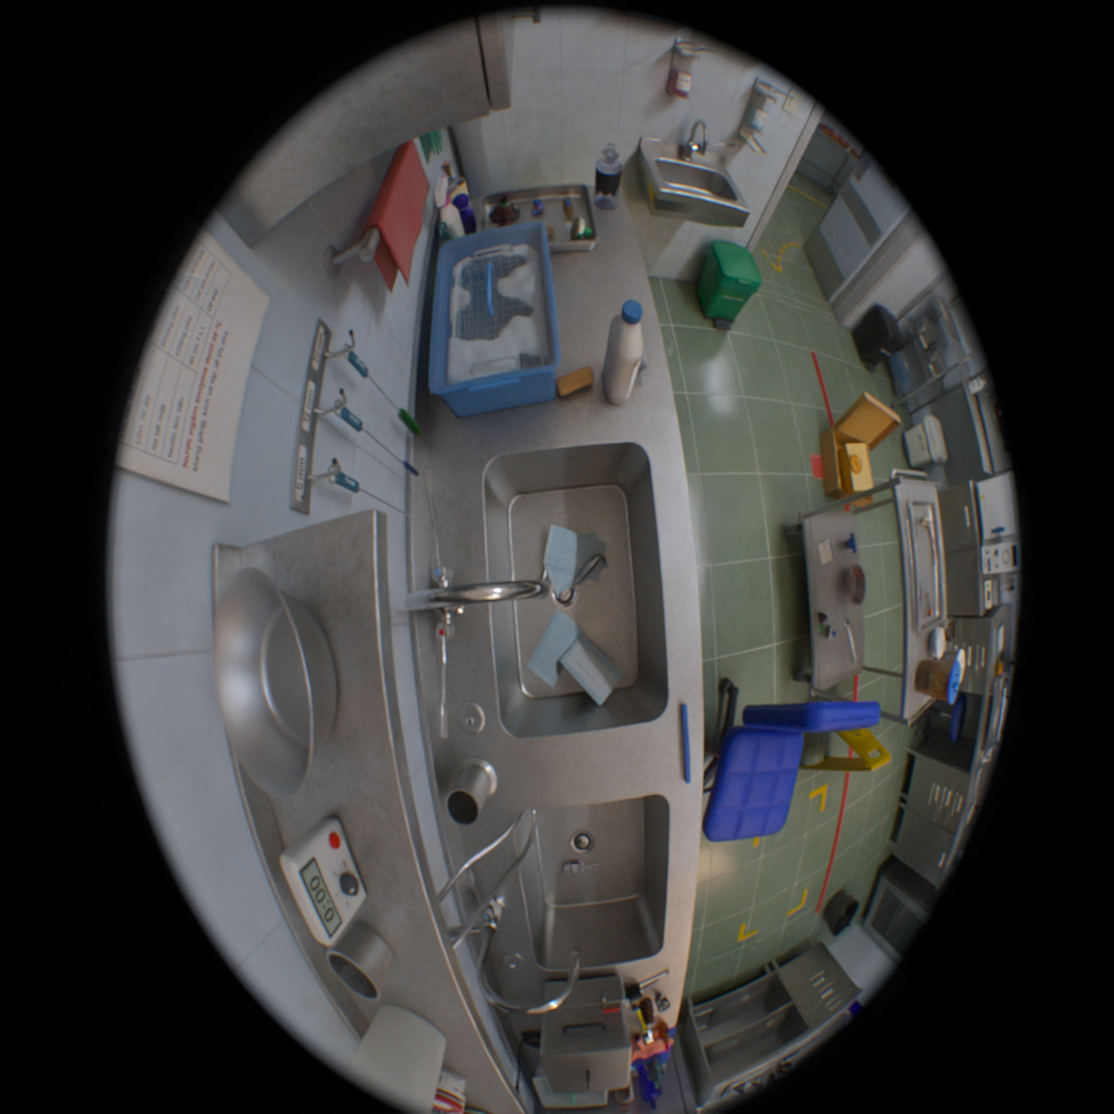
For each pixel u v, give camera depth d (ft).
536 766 2.419
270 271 0.668
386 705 0.697
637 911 2.962
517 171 3.317
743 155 2.603
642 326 2.563
